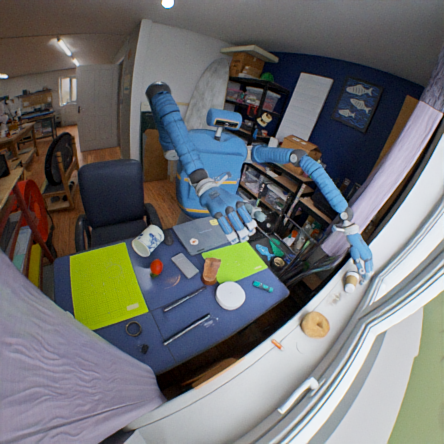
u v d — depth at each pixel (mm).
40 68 2561
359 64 1106
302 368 438
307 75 1616
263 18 945
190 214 1318
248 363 437
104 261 761
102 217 1158
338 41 887
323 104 1631
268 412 331
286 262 1332
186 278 812
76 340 115
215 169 1152
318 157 1787
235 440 265
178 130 607
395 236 683
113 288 679
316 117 1733
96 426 71
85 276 676
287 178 2133
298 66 1670
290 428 231
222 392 364
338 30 721
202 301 743
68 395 68
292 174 1800
